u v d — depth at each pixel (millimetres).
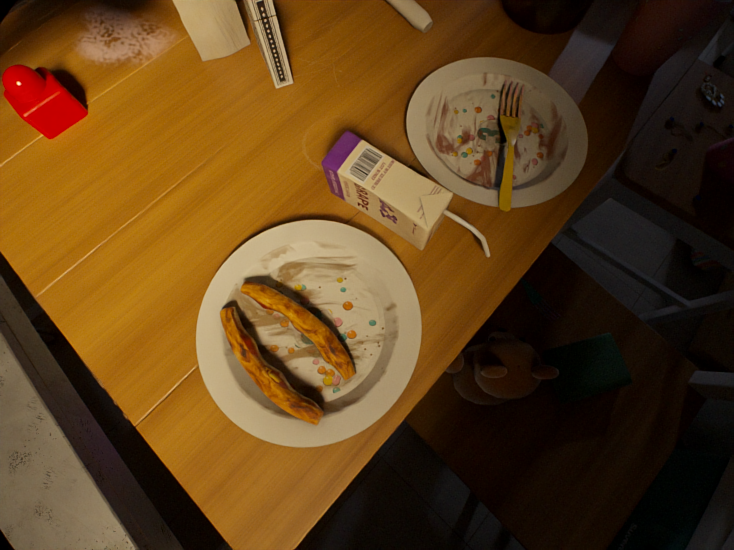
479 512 889
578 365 539
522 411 540
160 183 321
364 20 389
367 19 390
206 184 321
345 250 292
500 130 343
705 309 830
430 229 259
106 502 309
